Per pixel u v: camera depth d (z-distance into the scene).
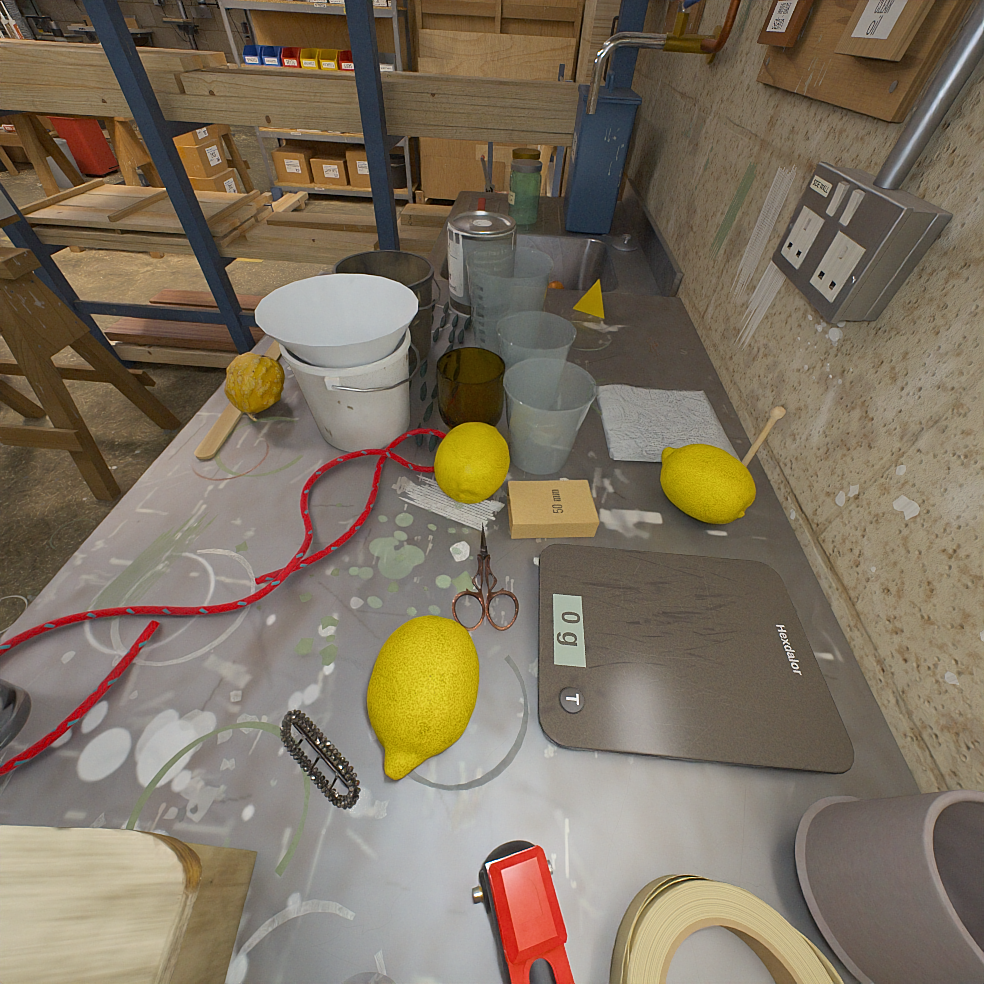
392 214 1.456
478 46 3.338
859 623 0.358
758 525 0.447
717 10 0.759
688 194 0.821
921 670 0.304
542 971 0.201
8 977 0.120
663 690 0.315
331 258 1.648
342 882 0.253
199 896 0.195
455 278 0.686
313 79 1.367
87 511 1.515
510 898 0.197
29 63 1.353
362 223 1.819
